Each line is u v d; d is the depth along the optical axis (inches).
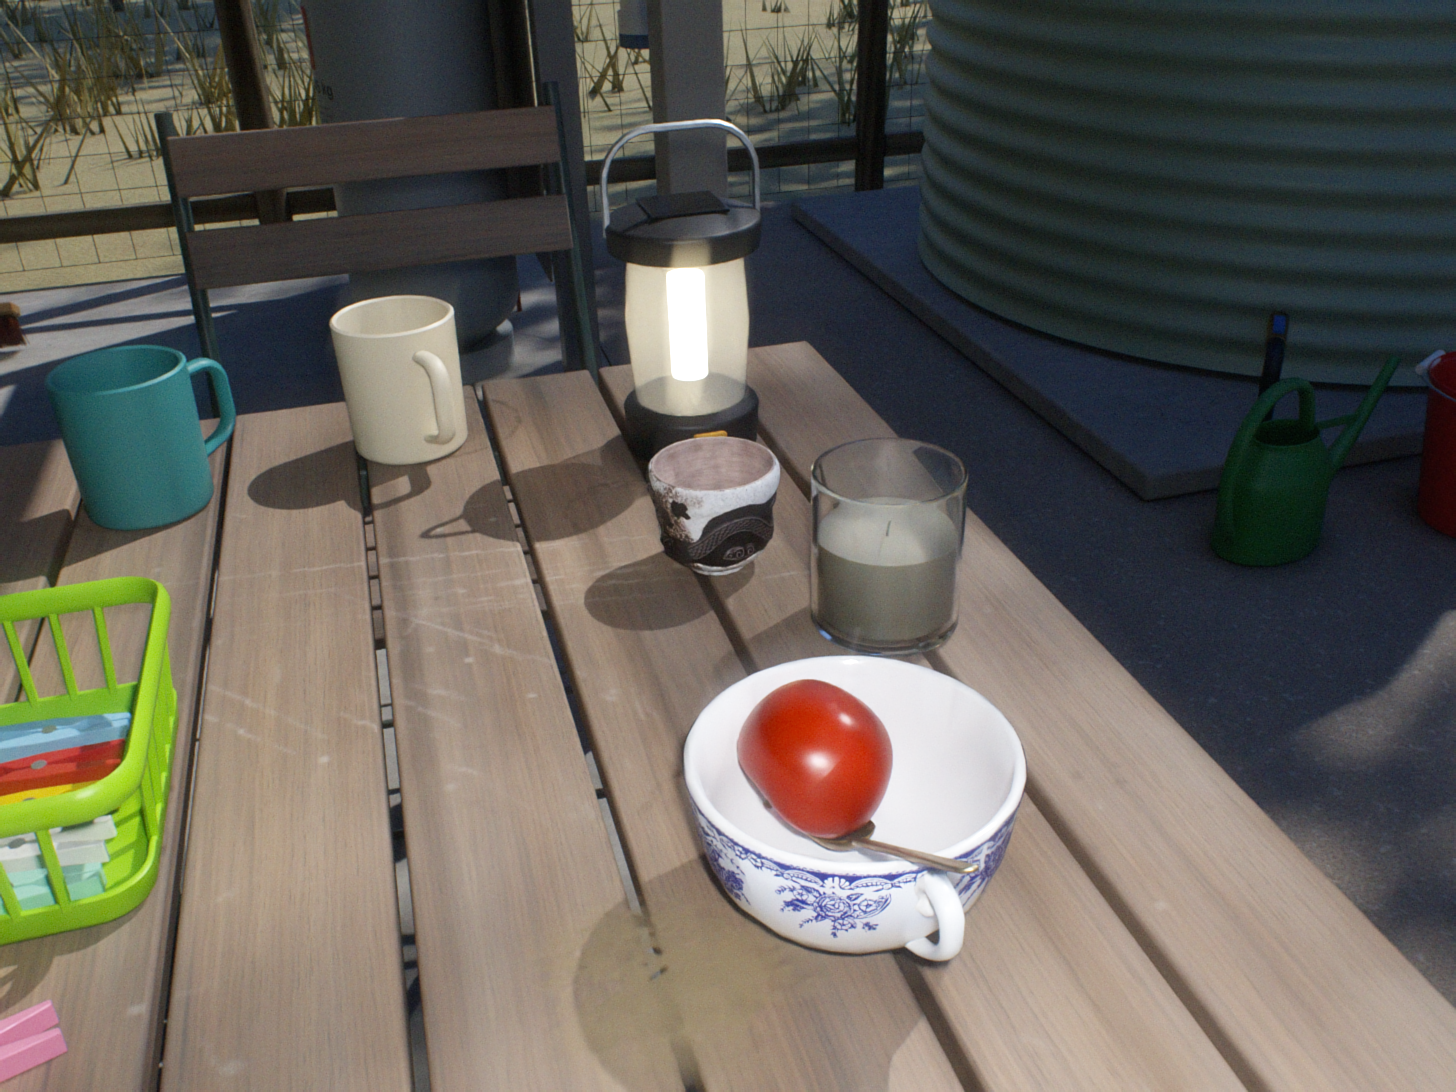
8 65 287.51
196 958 20.24
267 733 25.19
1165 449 95.30
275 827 22.82
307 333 129.14
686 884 21.32
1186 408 101.53
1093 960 19.69
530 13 97.57
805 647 27.22
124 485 31.76
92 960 20.26
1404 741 69.20
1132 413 101.01
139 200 180.23
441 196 107.18
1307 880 21.00
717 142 62.24
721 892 21.14
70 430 31.21
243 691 26.43
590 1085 18.01
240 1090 18.11
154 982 19.97
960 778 21.24
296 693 26.31
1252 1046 18.25
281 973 19.93
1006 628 27.62
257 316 134.03
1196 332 105.43
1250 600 81.67
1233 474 81.40
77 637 28.37
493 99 108.77
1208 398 103.08
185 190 53.02
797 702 20.07
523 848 22.18
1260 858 21.46
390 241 55.43
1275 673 74.86
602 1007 19.14
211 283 53.98
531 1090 17.97
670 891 21.20
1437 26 90.03
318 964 20.06
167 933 21.27
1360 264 98.52
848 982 19.45
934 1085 17.85
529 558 51.92
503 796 23.37
